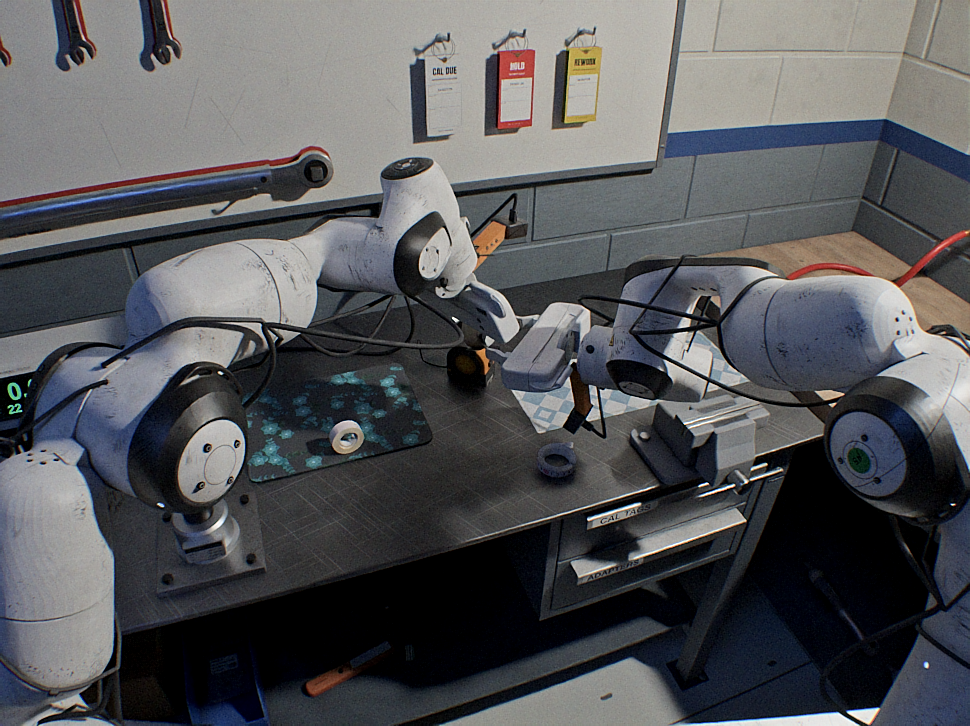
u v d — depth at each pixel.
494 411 1.211
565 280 1.591
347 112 1.191
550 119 1.335
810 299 0.588
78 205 1.069
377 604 1.672
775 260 1.697
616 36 1.279
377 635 1.602
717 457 0.999
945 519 0.475
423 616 1.647
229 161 1.166
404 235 0.806
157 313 0.535
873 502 0.502
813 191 1.728
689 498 1.198
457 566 1.770
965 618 0.488
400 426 1.172
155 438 0.485
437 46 1.178
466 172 1.339
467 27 1.176
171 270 0.550
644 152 1.454
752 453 1.019
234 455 0.529
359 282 0.847
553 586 1.211
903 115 1.619
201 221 1.205
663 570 1.316
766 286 0.659
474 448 1.135
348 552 0.959
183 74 1.058
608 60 1.303
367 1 1.094
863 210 1.814
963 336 0.545
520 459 1.115
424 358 1.336
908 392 0.478
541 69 1.268
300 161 1.172
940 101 1.507
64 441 0.510
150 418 0.492
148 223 1.175
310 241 0.827
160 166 1.128
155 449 0.483
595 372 0.962
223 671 1.475
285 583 0.914
